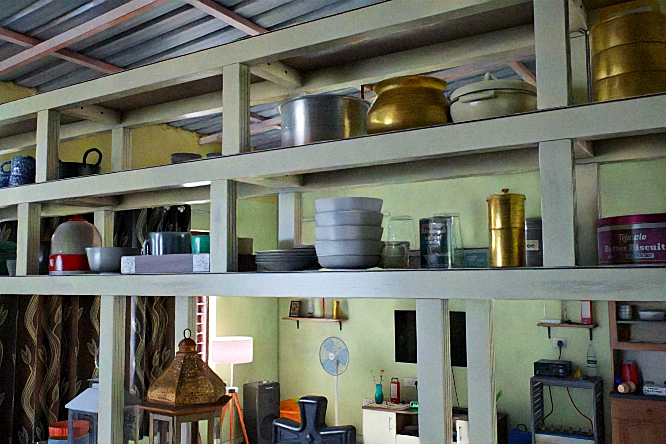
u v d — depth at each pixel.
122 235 5.624
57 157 1.798
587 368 5.811
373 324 7.014
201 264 1.454
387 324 6.923
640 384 5.557
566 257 1.012
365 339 7.055
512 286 1.055
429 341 1.126
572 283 1.004
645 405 5.168
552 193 1.030
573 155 1.035
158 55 4.662
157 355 5.847
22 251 1.799
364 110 1.420
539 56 1.056
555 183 1.029
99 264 1.668
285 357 7.616
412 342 6.677
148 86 1.582
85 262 1.813
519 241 1.110
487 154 1.361
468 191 6.533
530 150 1.312
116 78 1.631
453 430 6.256
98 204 1.952
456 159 1.397
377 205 1.306
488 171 1.357
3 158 4.841
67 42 4.015
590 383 5.377
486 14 1.286
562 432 5.569
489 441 1.317
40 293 1.741
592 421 5.758
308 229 7.563
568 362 5.736
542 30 1.057
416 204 6.835
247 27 4.164
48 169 1.772
